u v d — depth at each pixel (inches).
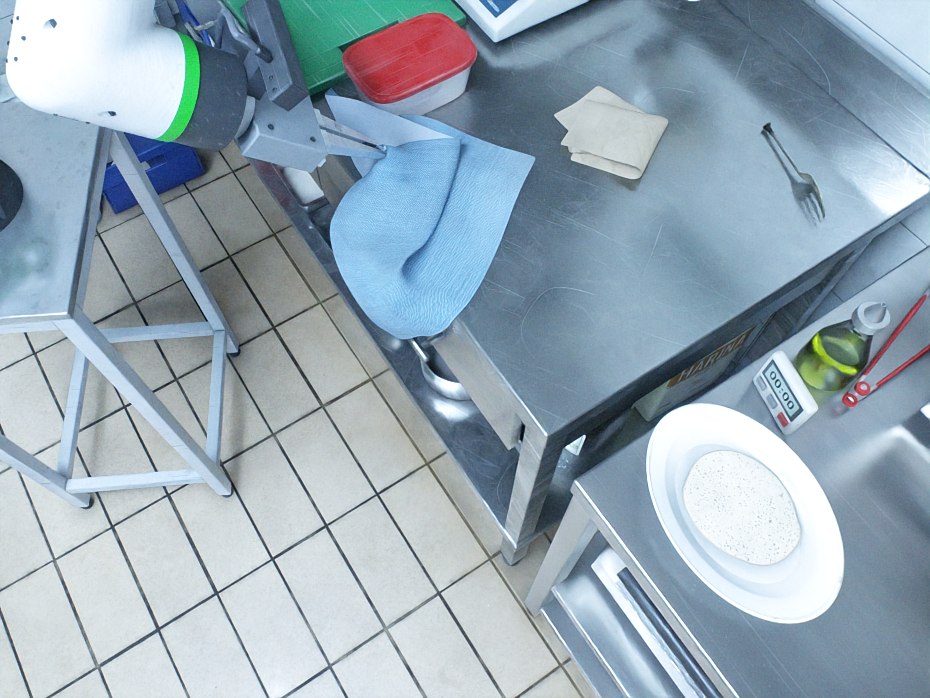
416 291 35.74
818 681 28.41
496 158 39.17
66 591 62.28
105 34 25.16
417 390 61.07
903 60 37.99
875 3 37.76
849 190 39.08
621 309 35.78
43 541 64.09
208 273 76.46
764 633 29.18
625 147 39.17
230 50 51.27
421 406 60.43
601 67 43.08
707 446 32.28
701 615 29.48
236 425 68.95
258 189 81.38
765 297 36.16
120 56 25.76
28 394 70.29
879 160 40.01
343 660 59.88
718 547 29.72
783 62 43.31
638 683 46.65
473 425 59.70
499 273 36.69
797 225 38.05
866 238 38.58
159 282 75.95
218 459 62.40
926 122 38.01
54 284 38.66
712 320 35.52
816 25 40.63
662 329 35.30
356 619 61.28
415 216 37.48
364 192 37.39
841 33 39.59
